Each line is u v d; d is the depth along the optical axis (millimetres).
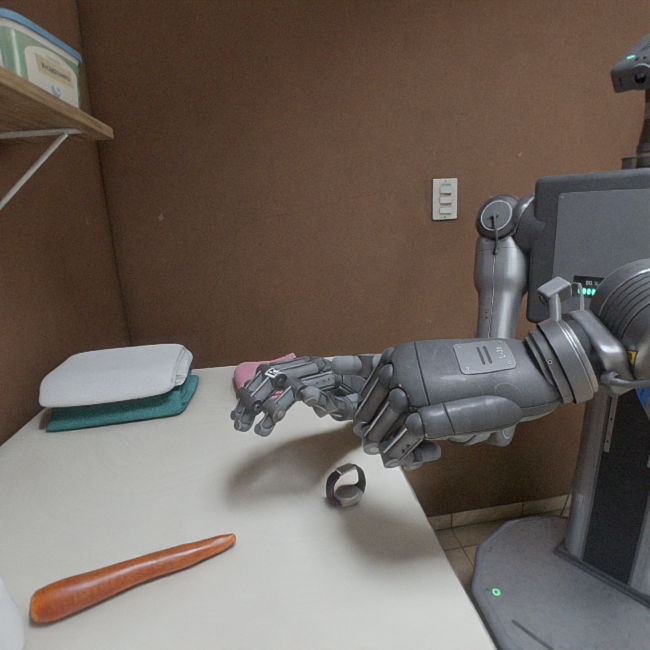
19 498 473
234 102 1089
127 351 753
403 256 1261
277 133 1123
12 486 496
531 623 908
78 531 418
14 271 684
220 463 532
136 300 1187
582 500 1017
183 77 1056
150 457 552
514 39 1140
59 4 889
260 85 1086
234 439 589
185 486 487
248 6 1033
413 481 1480
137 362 708
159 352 748
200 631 308
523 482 1553
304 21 1060
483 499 1547
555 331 286
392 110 1148
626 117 1243
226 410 682
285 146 1135
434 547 379
